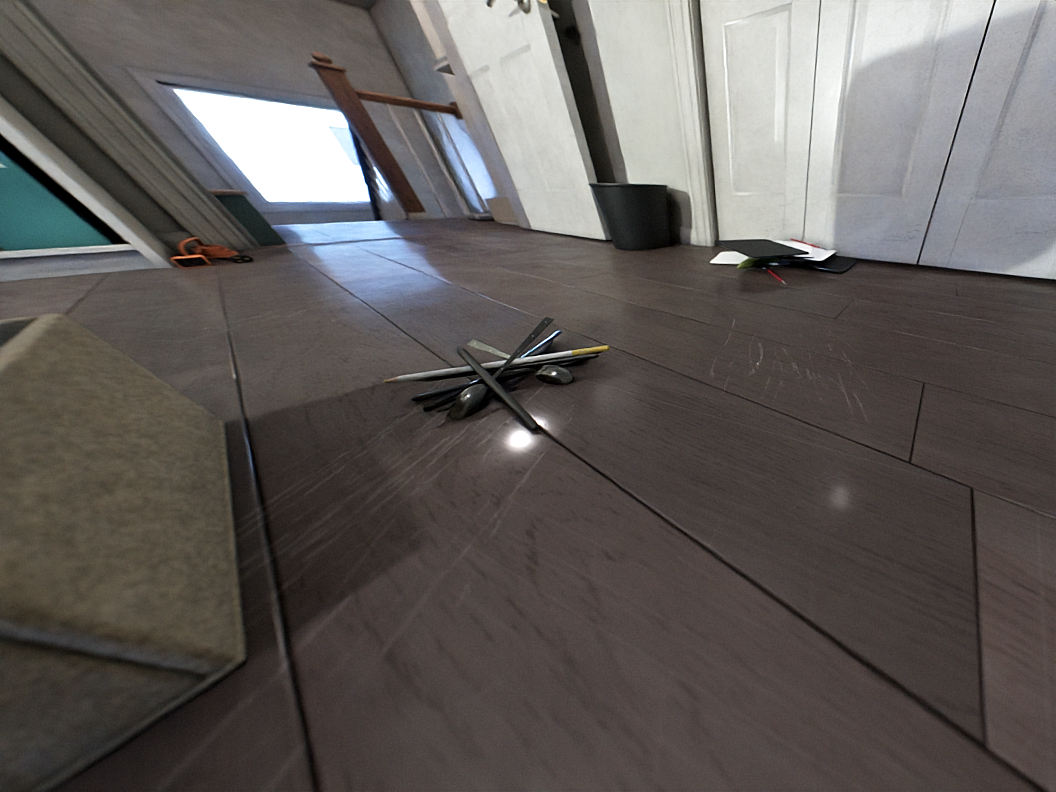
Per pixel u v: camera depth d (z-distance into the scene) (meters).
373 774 0.106
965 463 0.234
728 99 0.914
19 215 0.635
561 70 0.951
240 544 0.174
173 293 0.580
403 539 0.178
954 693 0.125
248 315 0.485
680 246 1.166
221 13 2.432
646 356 0.380
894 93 0.712
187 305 0.523
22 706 0.095
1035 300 0.607
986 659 0.135
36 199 0.643
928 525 0.189
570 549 0.174
